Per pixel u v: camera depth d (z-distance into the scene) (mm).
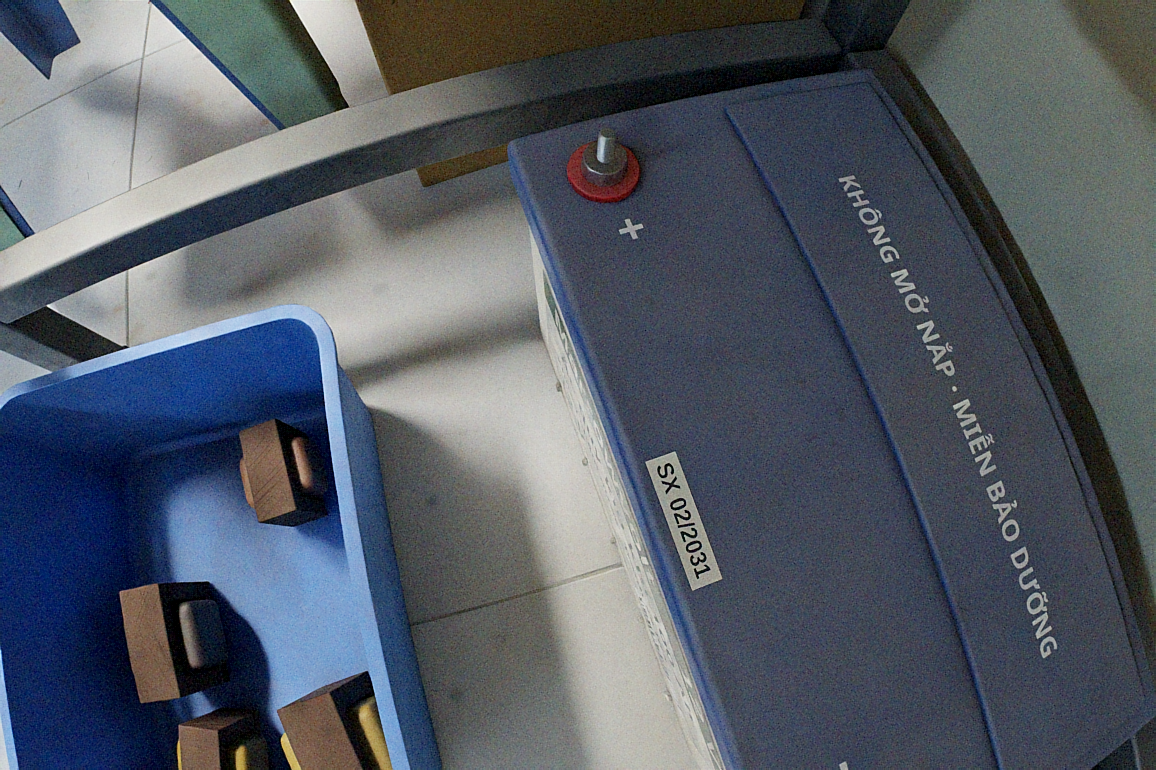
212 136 454
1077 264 259
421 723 301
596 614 357
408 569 363
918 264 198
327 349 275
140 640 288
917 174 209
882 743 158
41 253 247
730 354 192
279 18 302
